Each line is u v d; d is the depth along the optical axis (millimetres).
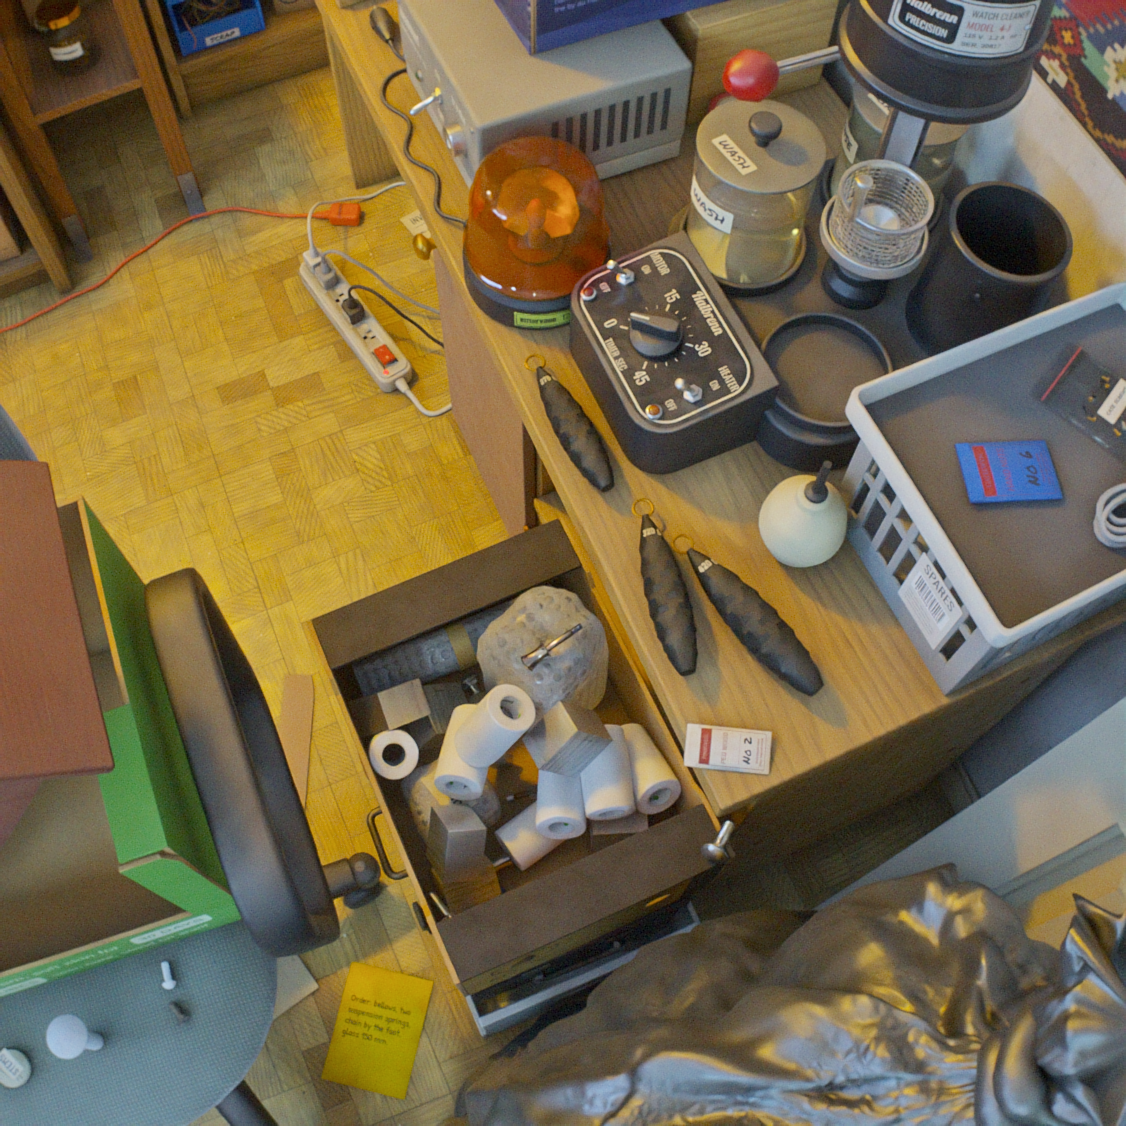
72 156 2035
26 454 882
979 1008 590
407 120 1107
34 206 1751
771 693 872
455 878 1031
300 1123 1374
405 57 1094
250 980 1003
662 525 930
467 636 1168
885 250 749
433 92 1022
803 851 1522
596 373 943
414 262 1923
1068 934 505
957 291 873
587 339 931
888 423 789
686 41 1035
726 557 918
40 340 1862
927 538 751
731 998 753
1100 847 845
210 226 1959
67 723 685
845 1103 585
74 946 995
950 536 753
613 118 999
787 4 1019
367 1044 1417
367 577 1686
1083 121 858
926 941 657
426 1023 1429
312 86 2100
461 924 971
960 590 735
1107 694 1115
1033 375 807
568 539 1122
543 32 964
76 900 1012
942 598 814
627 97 984
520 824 1093
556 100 960
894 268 759
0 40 1550
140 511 1730
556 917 974
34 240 1774
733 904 1493
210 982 988
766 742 850
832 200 783
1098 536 749
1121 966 515
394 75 1137
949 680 852
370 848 1523
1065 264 839
